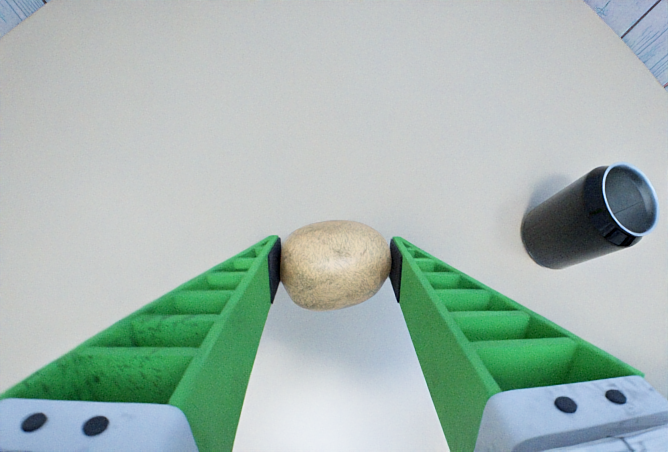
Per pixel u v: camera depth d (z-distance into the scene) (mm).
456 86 347
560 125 376
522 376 88
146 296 256
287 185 295
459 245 330
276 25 304
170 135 270
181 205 270
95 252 246
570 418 61
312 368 288
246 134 289
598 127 392
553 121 374
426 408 309
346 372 294
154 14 270
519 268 344
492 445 63
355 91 319
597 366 84
